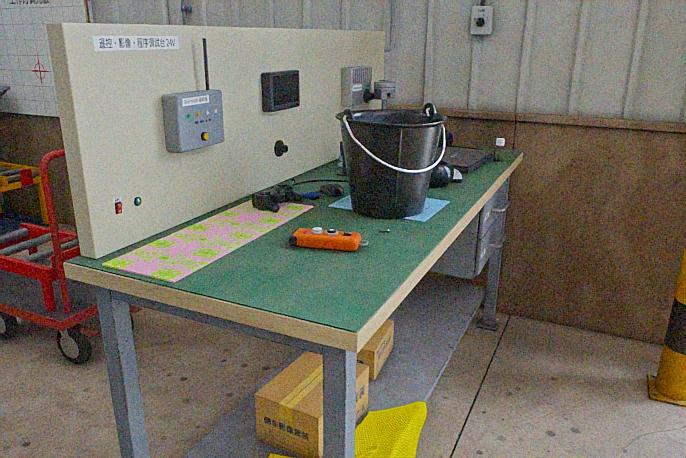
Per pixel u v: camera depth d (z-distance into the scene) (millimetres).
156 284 1137
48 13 3570
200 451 1616
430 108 1626
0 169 3961
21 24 3705
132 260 1240
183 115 1367
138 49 1272
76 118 1152
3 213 4256
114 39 1208
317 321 989
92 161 1204
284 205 1652
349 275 1180
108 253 1283
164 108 1361
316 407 1558
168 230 1444
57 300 2373
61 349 2377
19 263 2266
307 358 1796
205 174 1554
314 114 2069
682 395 2143
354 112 1656
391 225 1495
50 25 1104
